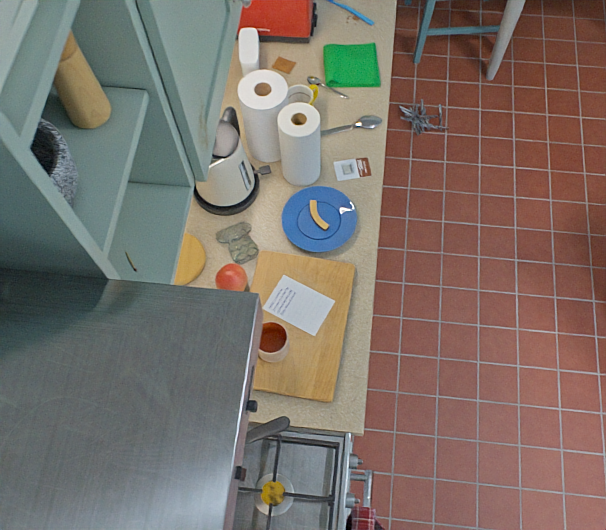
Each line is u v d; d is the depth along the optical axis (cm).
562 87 300.4
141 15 77.5
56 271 75.5
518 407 241.3
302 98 182.2
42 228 64.9
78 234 66.3
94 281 74.7
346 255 166.9
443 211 275.4
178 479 63.4
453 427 238.7
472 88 301.1
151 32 79.9
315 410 151.0
